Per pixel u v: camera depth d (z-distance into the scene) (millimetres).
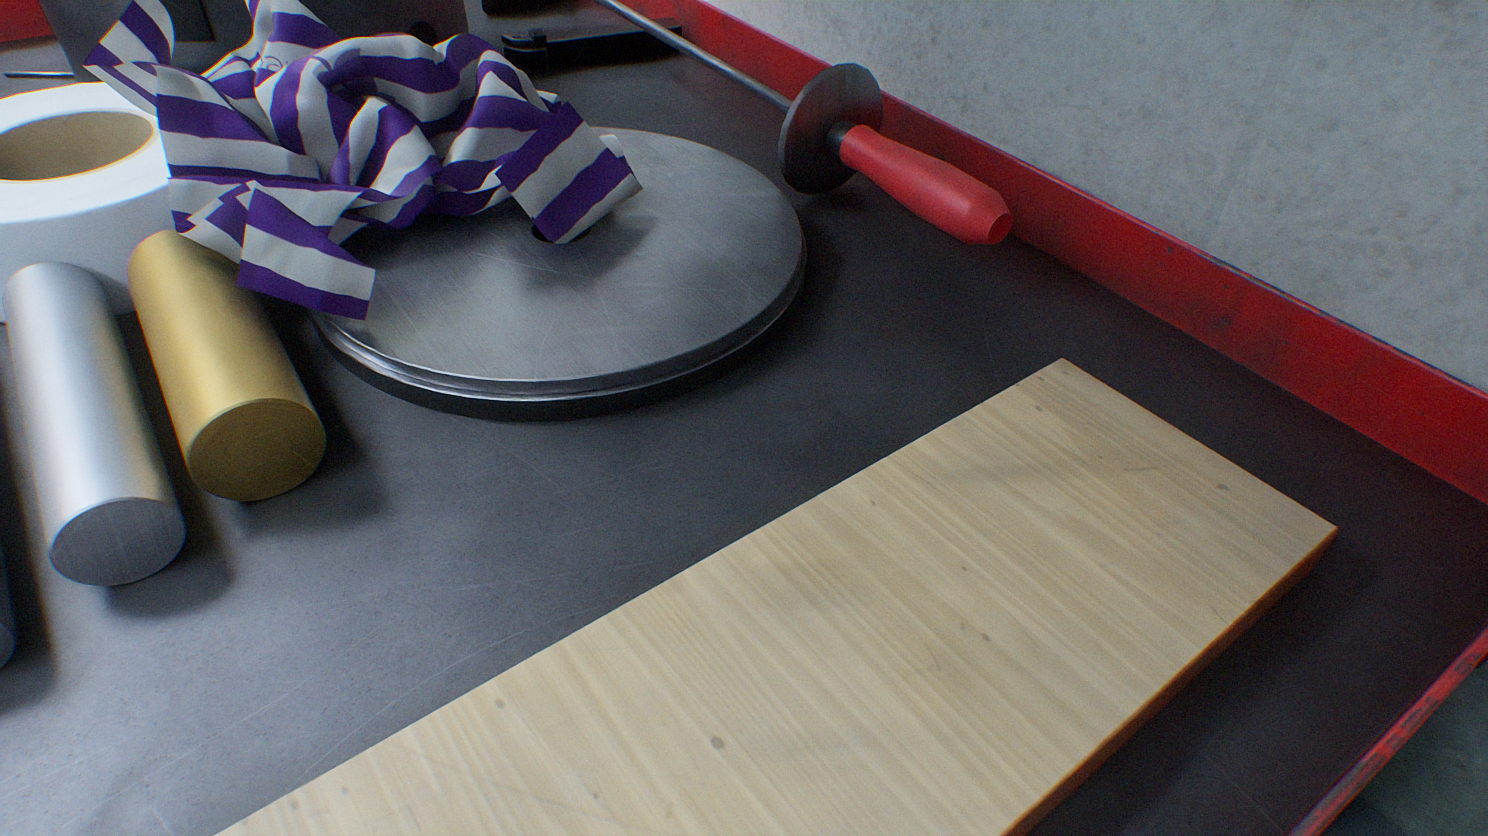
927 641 275
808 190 519
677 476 355
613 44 672
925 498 319
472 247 440
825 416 384
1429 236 381
